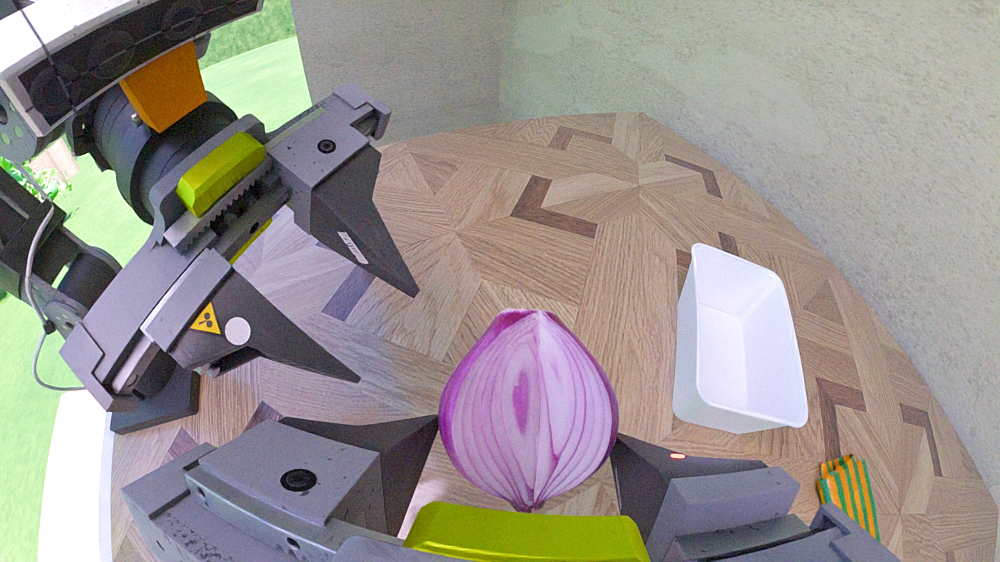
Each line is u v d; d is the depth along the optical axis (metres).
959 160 0.152
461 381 0.109
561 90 1.052
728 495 0.055
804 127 0.400
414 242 0.373
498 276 0.344
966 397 0.173
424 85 1.294
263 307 0.093
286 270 0.340
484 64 1.327
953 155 0.159
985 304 0.147
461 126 1.538
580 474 0.104
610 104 0.872
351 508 0.056
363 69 1.115
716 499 0.055
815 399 0.249
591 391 0.109
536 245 0.376
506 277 0.344
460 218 0.402
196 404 0.222
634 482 0.088
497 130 0.574
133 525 0.132
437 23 1.091
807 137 0.402
